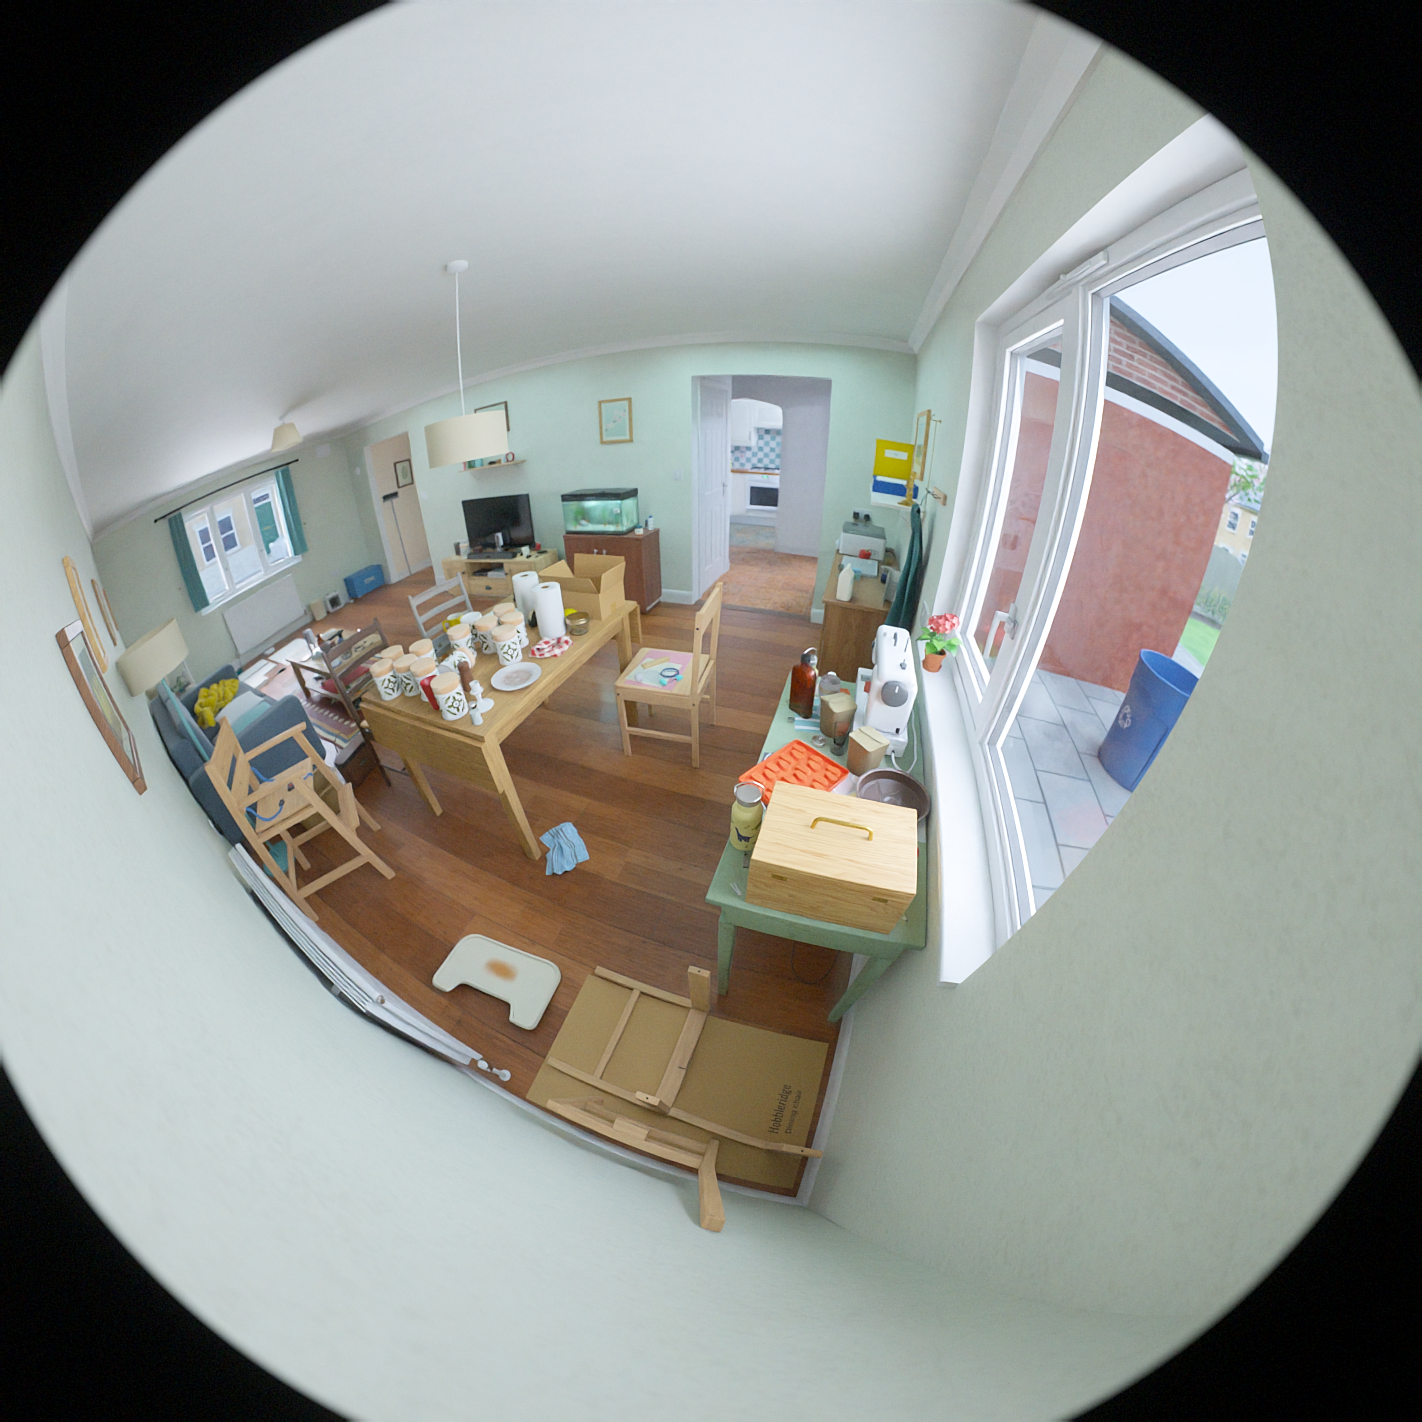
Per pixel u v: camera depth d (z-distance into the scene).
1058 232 0.268
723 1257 0.233
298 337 0.869
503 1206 0.193
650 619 3.802
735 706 2.761
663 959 1.487
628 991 1.374
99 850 0.109
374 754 1.980
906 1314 0.100
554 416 3.321
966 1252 0.185
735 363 2.695
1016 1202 0.187
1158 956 0.203
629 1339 0.065
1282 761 0.123
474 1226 0.135
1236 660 0.177
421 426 3.669
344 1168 0.109
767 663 3.192
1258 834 0.136
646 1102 0.828
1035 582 0.750
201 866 0.466
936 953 0.732
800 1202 0.726
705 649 3.354
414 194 0.382
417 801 2.057
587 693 2.875
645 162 0.492
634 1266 0.165
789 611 3.966
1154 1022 0.174
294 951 0.714
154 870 0.215
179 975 0.130
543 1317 0.065
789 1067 1.152
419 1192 0.141
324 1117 0.151
